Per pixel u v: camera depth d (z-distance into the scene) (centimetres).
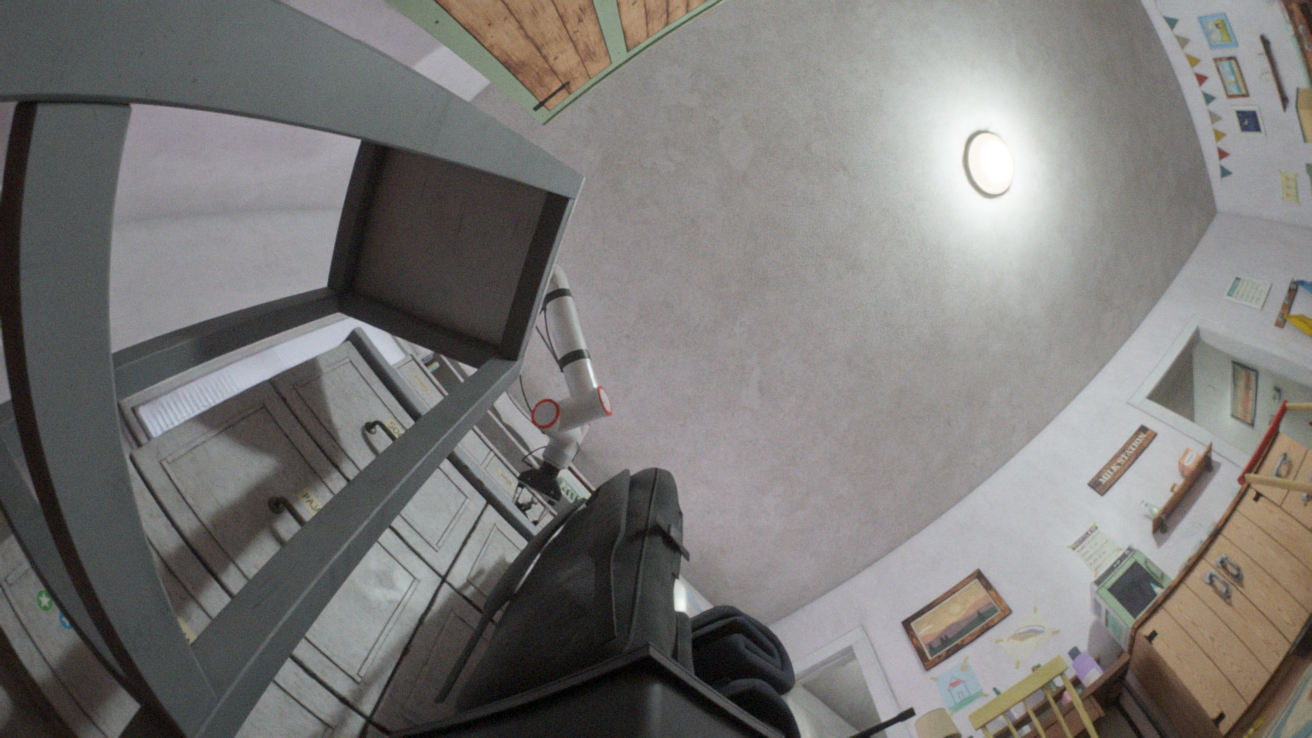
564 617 42.8
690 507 280.3
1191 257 221.3
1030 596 187.4
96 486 6.1
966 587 225.3
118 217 71.3
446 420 45.7
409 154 62.2
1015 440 269.4
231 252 121.3
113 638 6.0
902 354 252.1
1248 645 43.9
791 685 49.1
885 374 255.6
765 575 296.9
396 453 37.2
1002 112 207.8
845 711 354.5
